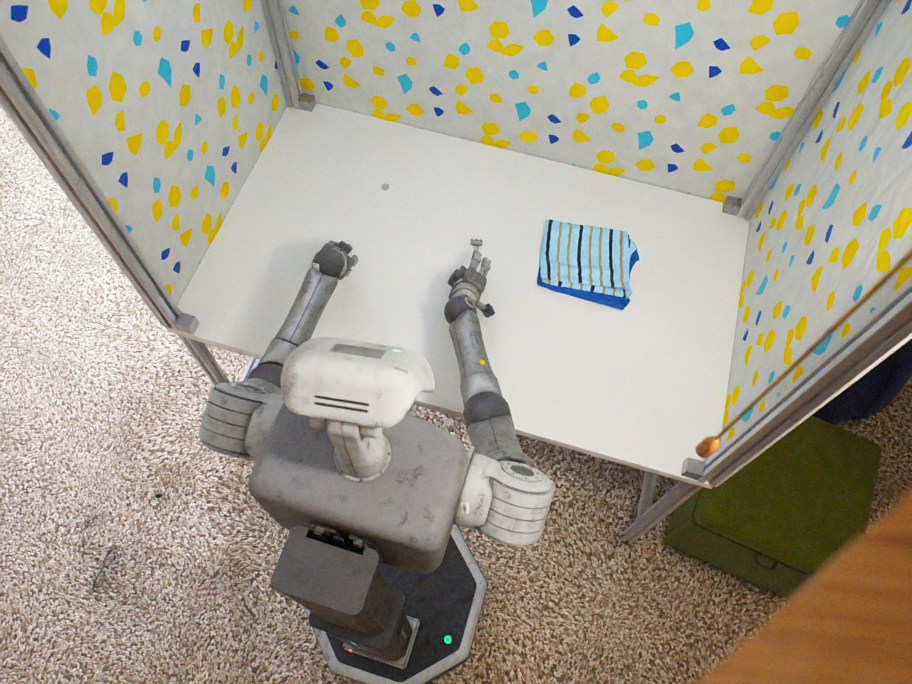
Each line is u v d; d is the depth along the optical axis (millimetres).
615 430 1671
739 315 1800
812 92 1554
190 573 2235
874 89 1296
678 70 1655
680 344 1778
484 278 1686
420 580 1993
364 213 1943
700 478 1601
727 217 1962
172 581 2223
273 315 1793
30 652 2119
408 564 1101
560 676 2121
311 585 951
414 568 1120
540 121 1925
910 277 897
